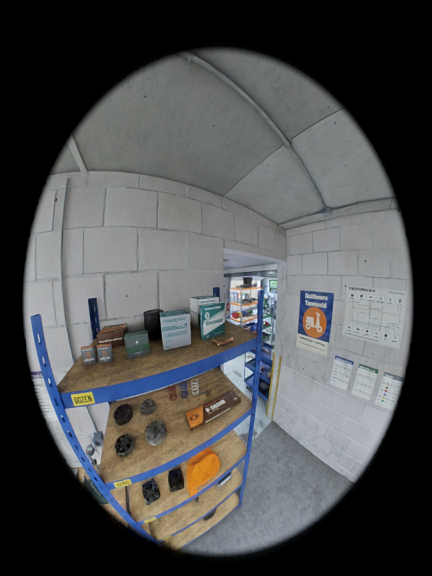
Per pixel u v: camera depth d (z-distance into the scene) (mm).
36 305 315
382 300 642
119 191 534
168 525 436
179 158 539
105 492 217
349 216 828
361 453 630
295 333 1496
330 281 1085
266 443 1479
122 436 407
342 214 853
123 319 624
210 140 456
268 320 7340
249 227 1114
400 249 461
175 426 531
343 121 222
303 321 1391
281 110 291
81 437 446
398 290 507
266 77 197
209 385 823
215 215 904
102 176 463
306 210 967
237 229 1034
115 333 465
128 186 561
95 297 526
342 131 261
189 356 444
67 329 429
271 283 11588
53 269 371
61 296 401
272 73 181
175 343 500
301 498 747
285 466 1130
